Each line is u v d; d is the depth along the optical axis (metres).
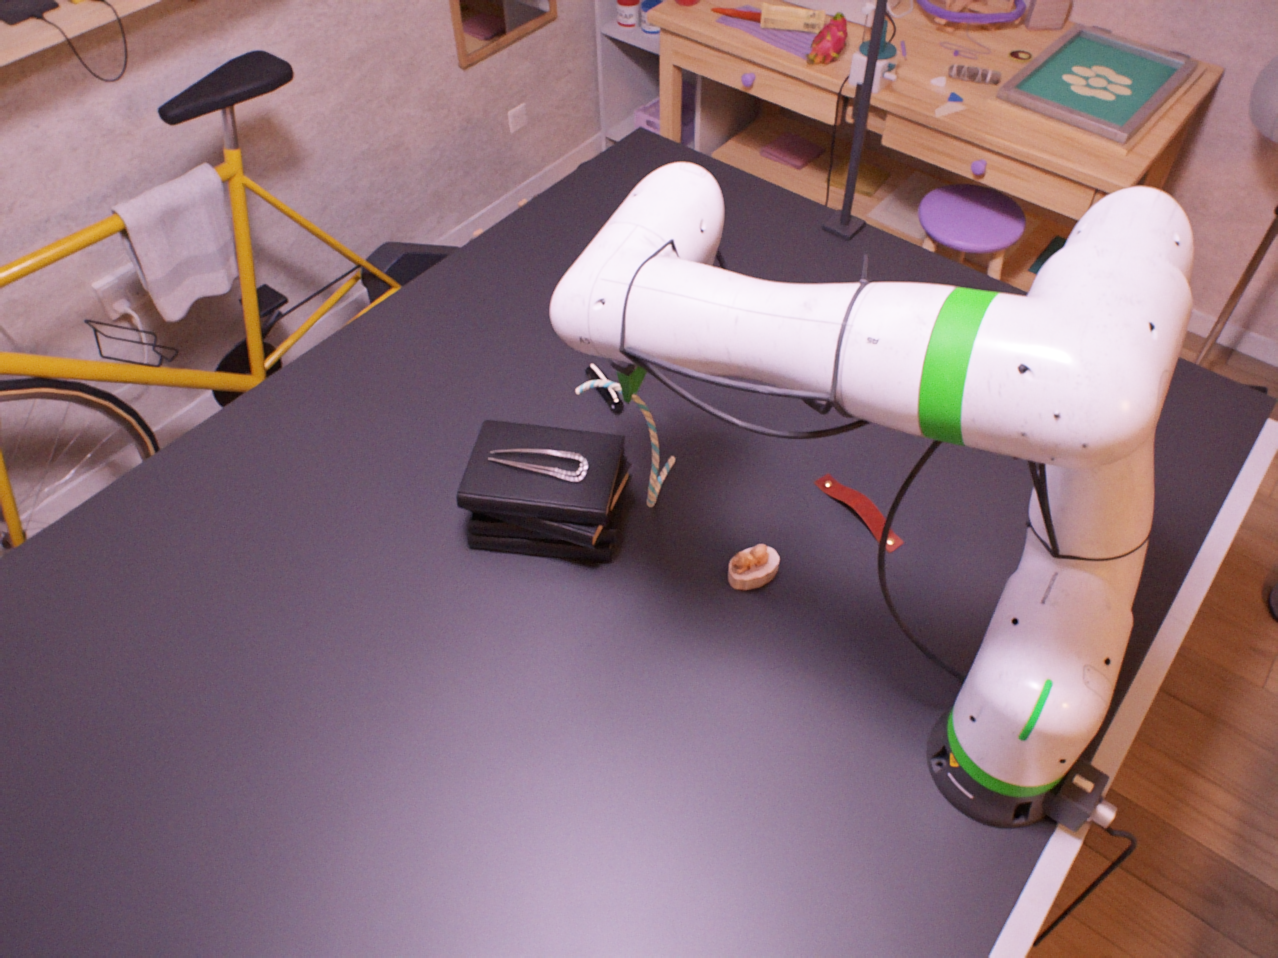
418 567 1.357
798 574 1.353
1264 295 2.719
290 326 2.749
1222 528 1.411
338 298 2.480
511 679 1.247
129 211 1.866
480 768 1.171
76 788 1.152
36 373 1.868
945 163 2.363
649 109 3.397
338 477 1.460
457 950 1.041
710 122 3.198
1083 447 0.717
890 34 2.535
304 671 1.252
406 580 1.343
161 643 1.278
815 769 1.172
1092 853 1.922
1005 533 1.400
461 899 1.074
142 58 2.080
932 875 1.093
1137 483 0.991
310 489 1.445
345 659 1.264
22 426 2.251
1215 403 1.569
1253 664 2.192
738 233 1.850
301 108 2.448
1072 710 0.962
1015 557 1.373
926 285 0.799
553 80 3.144
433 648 1.275
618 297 0.900
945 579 1.349
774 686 1.242
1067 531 1.039
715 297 0.865
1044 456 0.747
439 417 1.540
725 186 1.949
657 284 0.887
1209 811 1.977
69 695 1.229
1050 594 1.039
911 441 1.513
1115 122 2.223
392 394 1.572
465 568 1.356
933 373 0.754
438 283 1.751
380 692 1.234
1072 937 1.822
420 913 1.065
